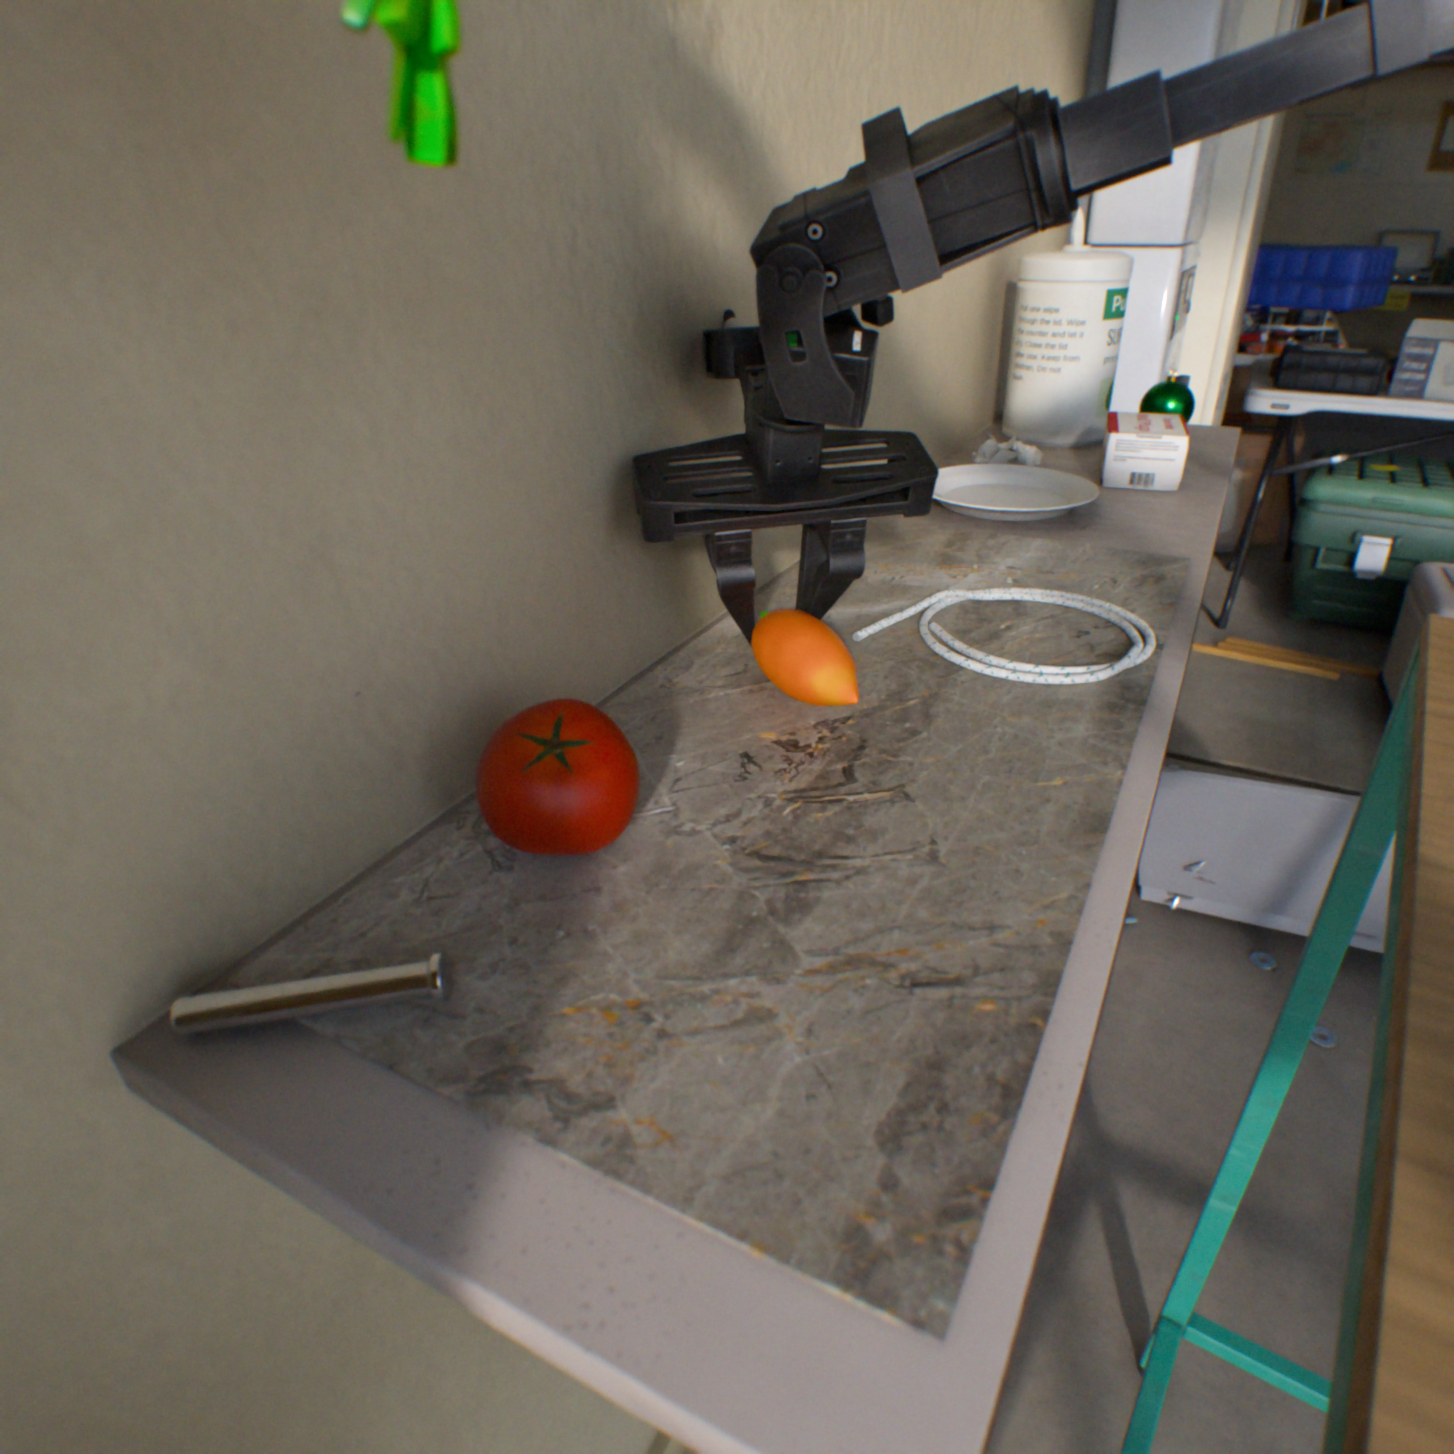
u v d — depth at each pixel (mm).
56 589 252
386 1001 297
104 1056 293
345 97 294
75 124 229
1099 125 306
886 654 539
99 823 276
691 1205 240
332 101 290
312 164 290
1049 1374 1054
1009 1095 268
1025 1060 279
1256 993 1565
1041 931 329
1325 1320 1090
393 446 344
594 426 449
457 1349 518
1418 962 322
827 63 574
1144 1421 893
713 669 527
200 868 311
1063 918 334
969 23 780
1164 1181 1265
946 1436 194
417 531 364
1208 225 1512
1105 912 341
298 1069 286
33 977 268
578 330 422
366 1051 289
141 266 252
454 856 378
